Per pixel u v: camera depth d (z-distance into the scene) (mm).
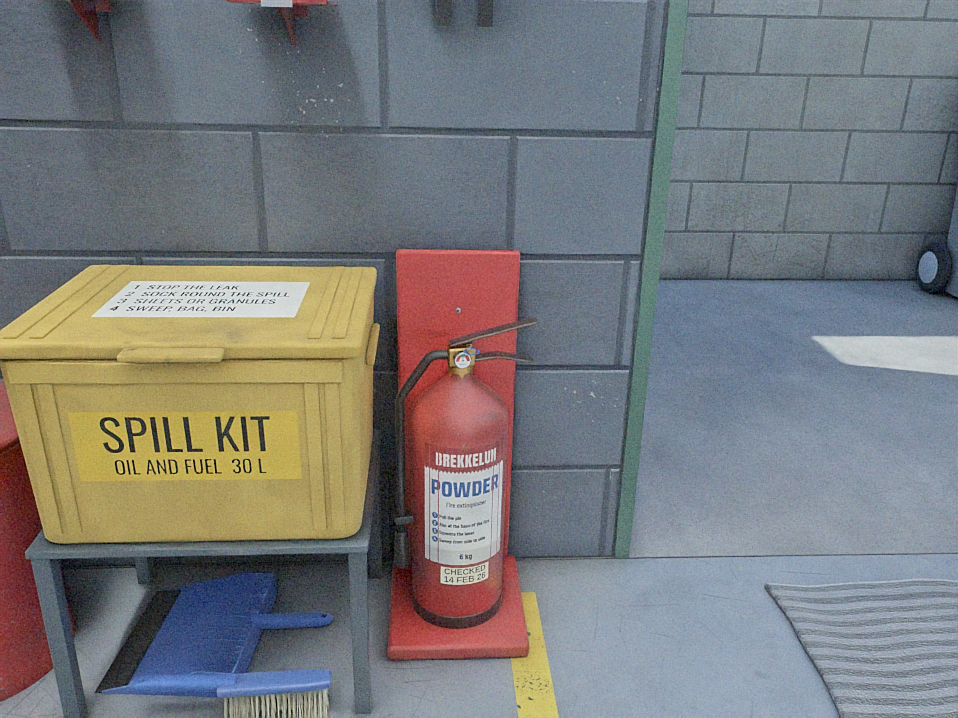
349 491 1111
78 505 1088
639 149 1325
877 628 1440
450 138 1300
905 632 1433
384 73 1262
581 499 1566
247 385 1033
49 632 1150
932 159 3292
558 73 1274
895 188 3327
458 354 1250
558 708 1261
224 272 1282
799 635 1414
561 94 1286
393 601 1438
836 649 1386
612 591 1524
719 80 3127
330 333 1045
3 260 1330
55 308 1106
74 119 1256
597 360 1459
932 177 3320
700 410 2254
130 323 1061
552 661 1353
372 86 1265
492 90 1277
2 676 1246
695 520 1750
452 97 1278
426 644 1341
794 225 3359
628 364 1465
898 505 1826
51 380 1011
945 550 1672
